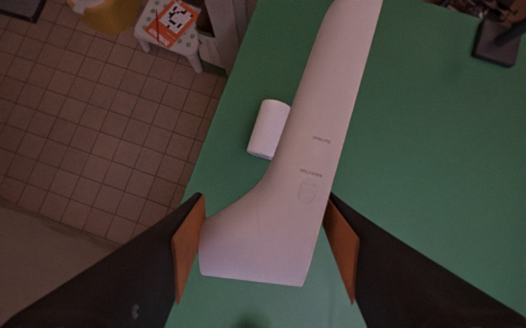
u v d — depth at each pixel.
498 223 0.392
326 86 0.112
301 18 0.441
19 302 0.627
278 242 0.104
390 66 0.428
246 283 0.382
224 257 0.108
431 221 0.393
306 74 0.123
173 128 1.233
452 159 0.406
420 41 0.434
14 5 1.319
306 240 0.103
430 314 0.053
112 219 1.177
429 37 0.435
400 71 0.427
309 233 0.103
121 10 1.226
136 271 0.066
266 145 0.366
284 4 0.445
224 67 1.135
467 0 1.168
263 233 0.106
